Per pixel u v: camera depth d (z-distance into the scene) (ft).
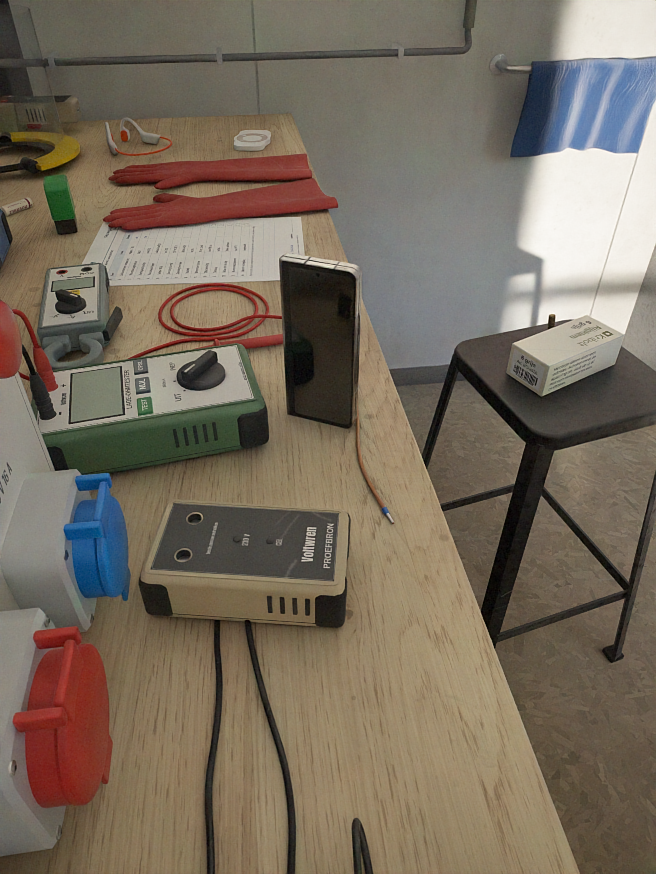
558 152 5.172
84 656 1.006
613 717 4.080
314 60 4.819
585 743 3.955
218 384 1.795
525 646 4.469
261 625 1.398
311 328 1.741
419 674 1.309
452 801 1.124
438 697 1.271
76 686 0.949
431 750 1.192
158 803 1.124
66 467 1.685
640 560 3.763
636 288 6.500
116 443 1.683
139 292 2.593
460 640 1.368
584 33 4.953
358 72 4.911
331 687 1.288
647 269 6.355
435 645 1.359
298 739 1.208
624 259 6.267
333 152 5.259
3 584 1.125
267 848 1.070
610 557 5.072
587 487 5.677
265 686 1.290
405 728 1.223
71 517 1.206
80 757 0.933
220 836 1.084
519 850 1.066
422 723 1.231
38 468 1.352
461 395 6.739
